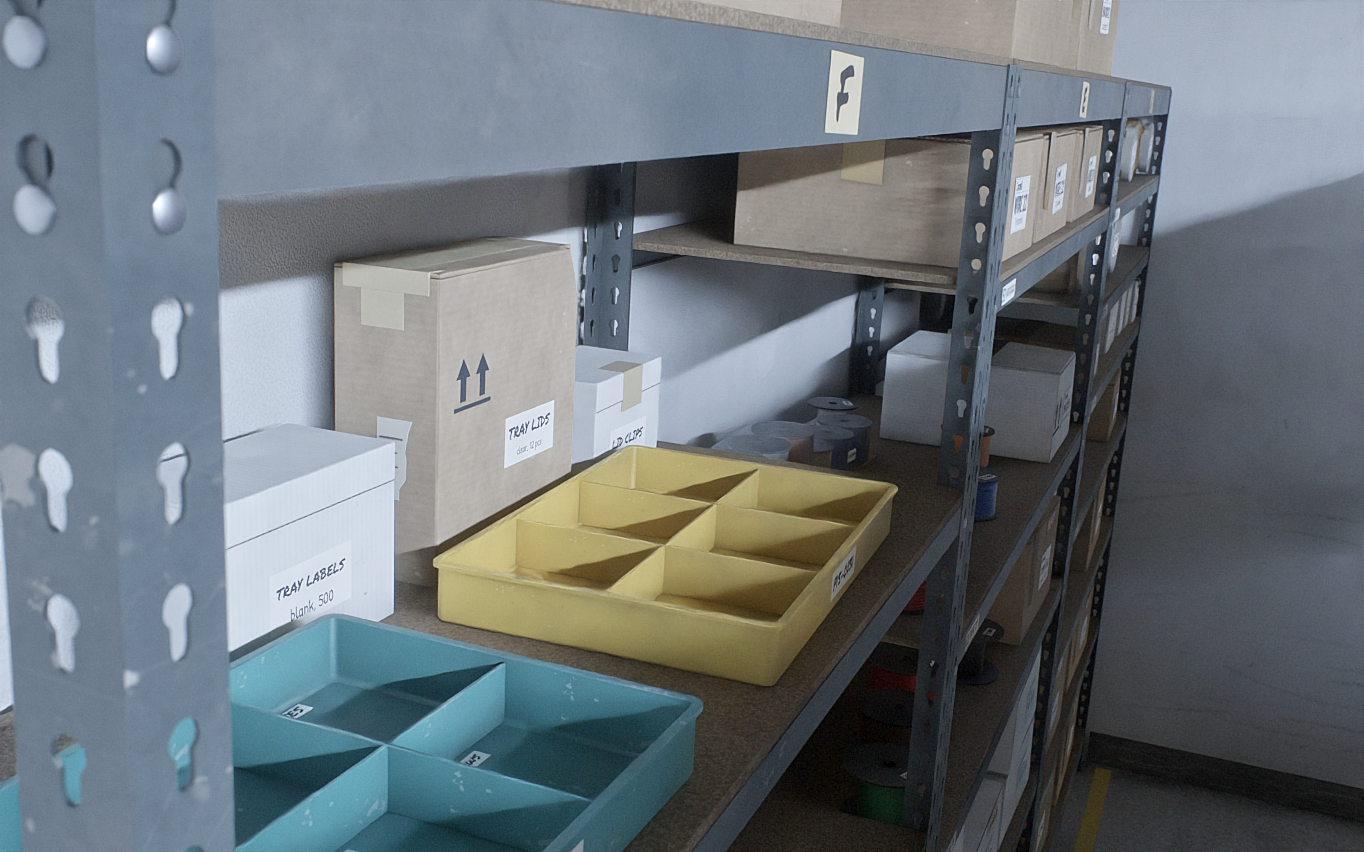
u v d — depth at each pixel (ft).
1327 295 11.900
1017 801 8.792
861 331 9.159
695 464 4.604
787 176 5.249
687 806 2.725
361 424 3.731
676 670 3.337
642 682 3.260
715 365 6.804
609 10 1.822
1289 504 12.358
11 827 2.355
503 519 3.839
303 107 1.262
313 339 3.810
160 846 1.211
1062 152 6.498
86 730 1.170
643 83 1.935
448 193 4.342
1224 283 12.178
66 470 3.058
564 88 1.722
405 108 1.411
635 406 4.851
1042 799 9.844
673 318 6.214
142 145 1.077
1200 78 11.911
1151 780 13.227
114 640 1.137
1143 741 13.274
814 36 2.622
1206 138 11.991
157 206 1.094
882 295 9.082
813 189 5.223
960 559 4.995
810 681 3.322
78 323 1.082
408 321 3.611
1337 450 12.123
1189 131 12.028
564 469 4.385
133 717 1.158
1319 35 11.519
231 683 2.830
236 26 1.167
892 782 5.689
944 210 5.059
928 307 11.252
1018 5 4.841
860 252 5.201
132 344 1.097
